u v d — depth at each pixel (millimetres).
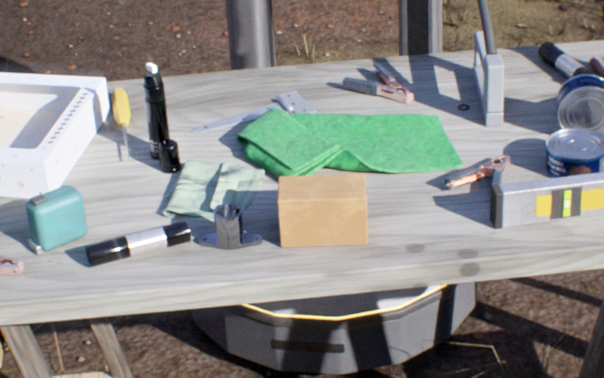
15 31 4226
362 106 2080
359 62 2206
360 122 2007
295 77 2172
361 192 1741
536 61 2179
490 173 1891
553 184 1767
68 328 2930
